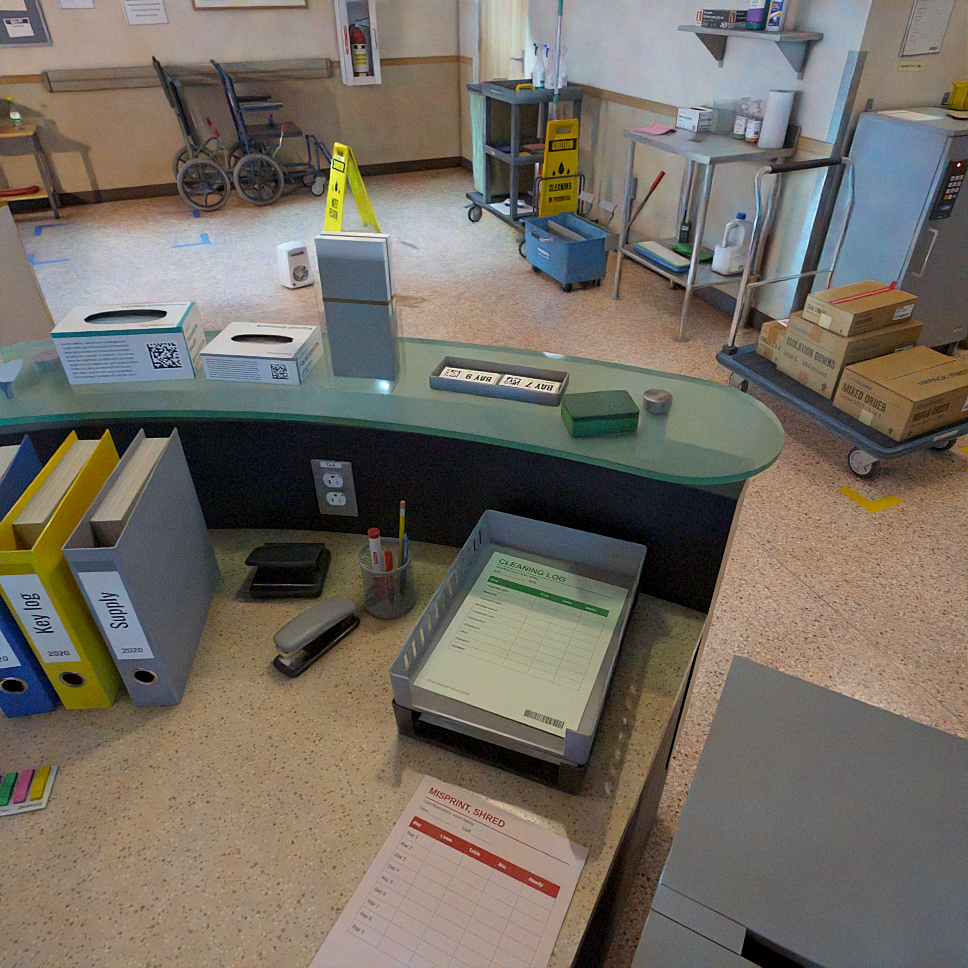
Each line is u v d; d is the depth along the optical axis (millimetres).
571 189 4635
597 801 857
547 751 830
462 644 968
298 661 1021
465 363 1102
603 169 4790
